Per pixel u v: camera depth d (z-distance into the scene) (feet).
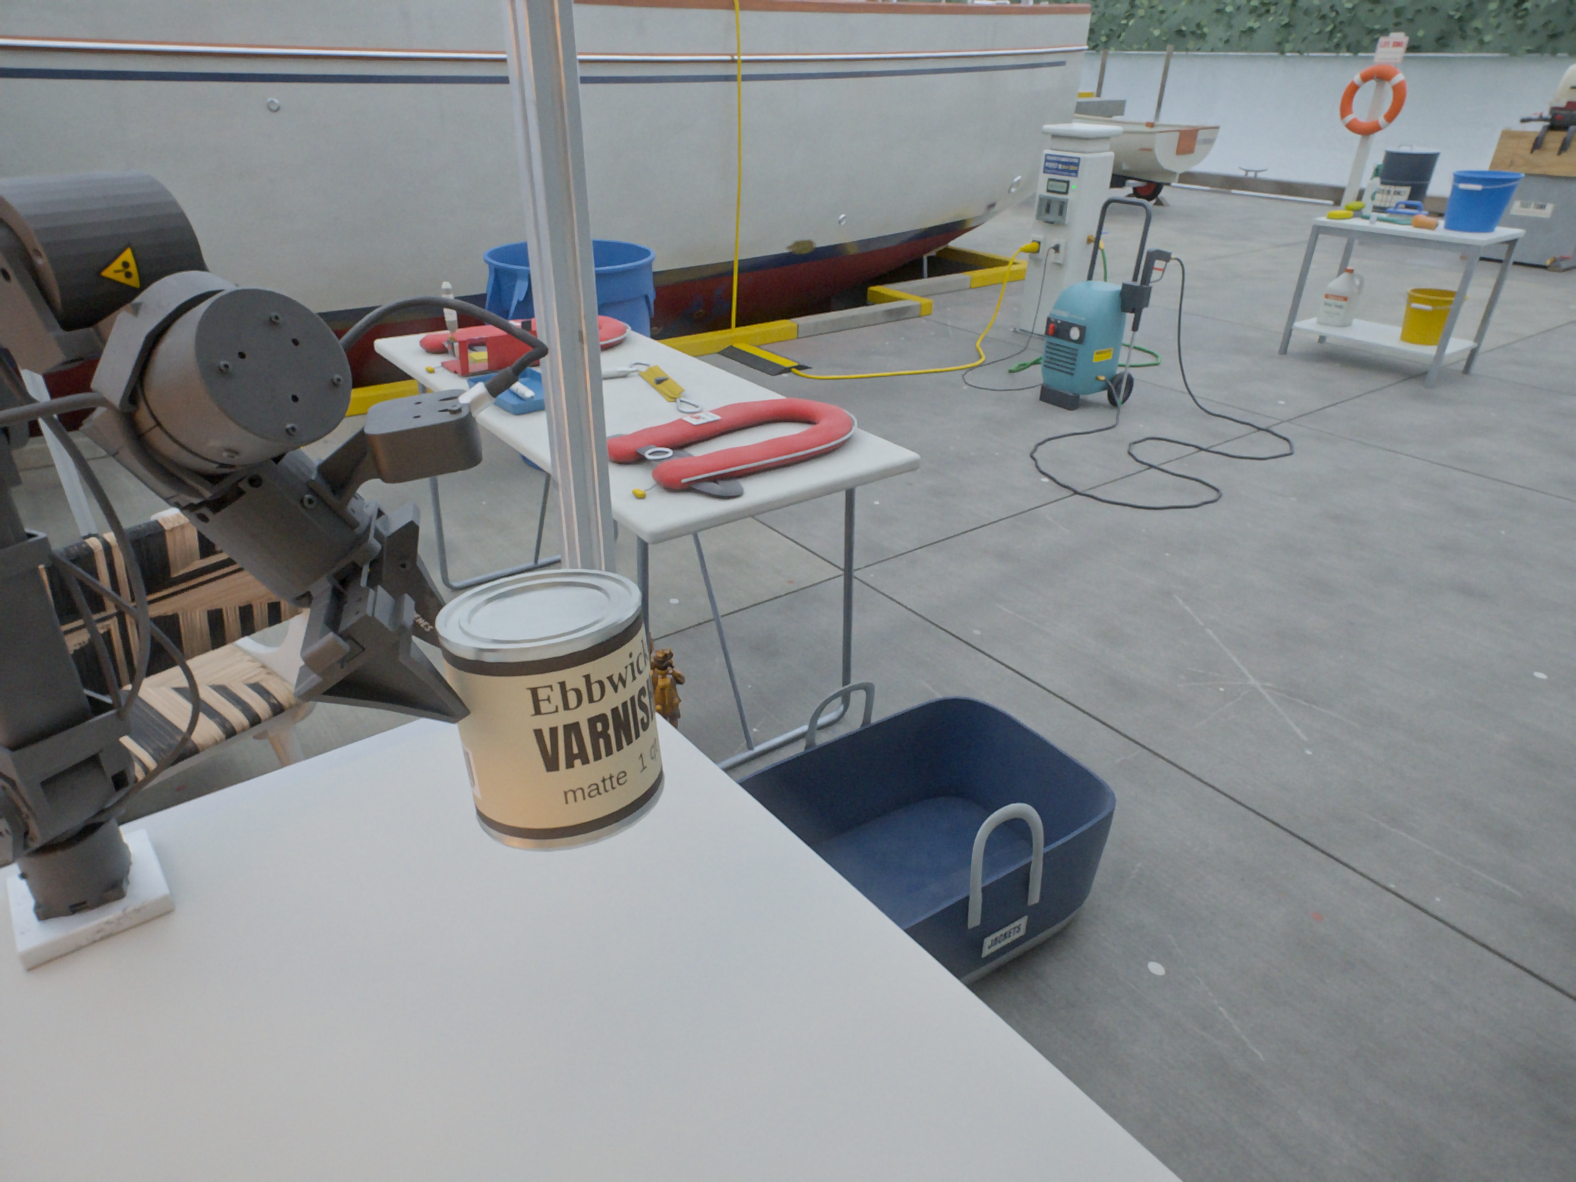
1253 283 23.876
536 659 1.639
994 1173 1.979
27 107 11.033
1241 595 10.307
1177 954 6.220
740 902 2.574
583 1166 1.976
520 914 2.529
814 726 6.516
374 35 12.673
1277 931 6.403
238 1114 2.065
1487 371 17.560
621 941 2.458
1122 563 10.898
